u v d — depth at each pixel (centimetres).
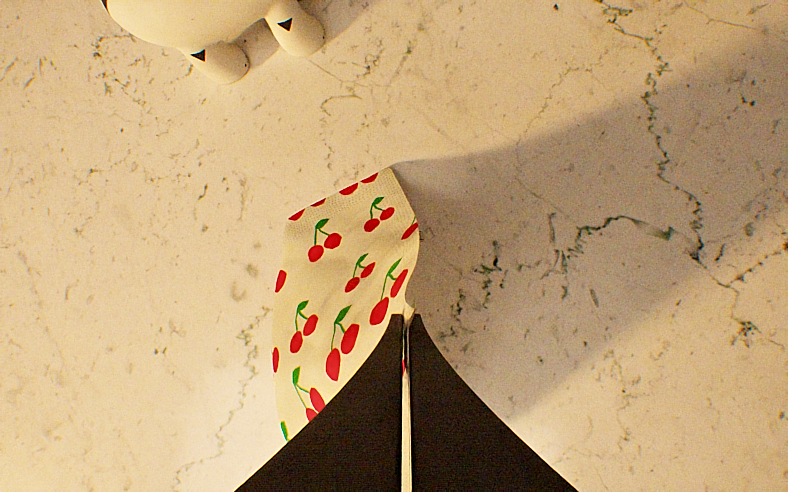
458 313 25.9
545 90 27.3
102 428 26.3
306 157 27.6
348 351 17.8
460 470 6.9
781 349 24.6
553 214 26.3
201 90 28.6
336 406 8.7
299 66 28.4
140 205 27.9
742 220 25.6
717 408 24.4
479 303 25.9
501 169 26.8
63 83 29.3
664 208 25.9
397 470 7.1
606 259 25.8
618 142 26.6
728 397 24.4
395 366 10.3
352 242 24.6
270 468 7.0
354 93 28.0
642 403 24.7
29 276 27.7
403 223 22.7
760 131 26.2
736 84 26.6
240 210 27.5
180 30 22.5
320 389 19.8
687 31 27.2
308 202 27.3
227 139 28.1
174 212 27.7
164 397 26.3
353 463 7.0
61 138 28.8
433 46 28.1
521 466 6.9
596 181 26.4
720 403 24.4
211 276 27.0
